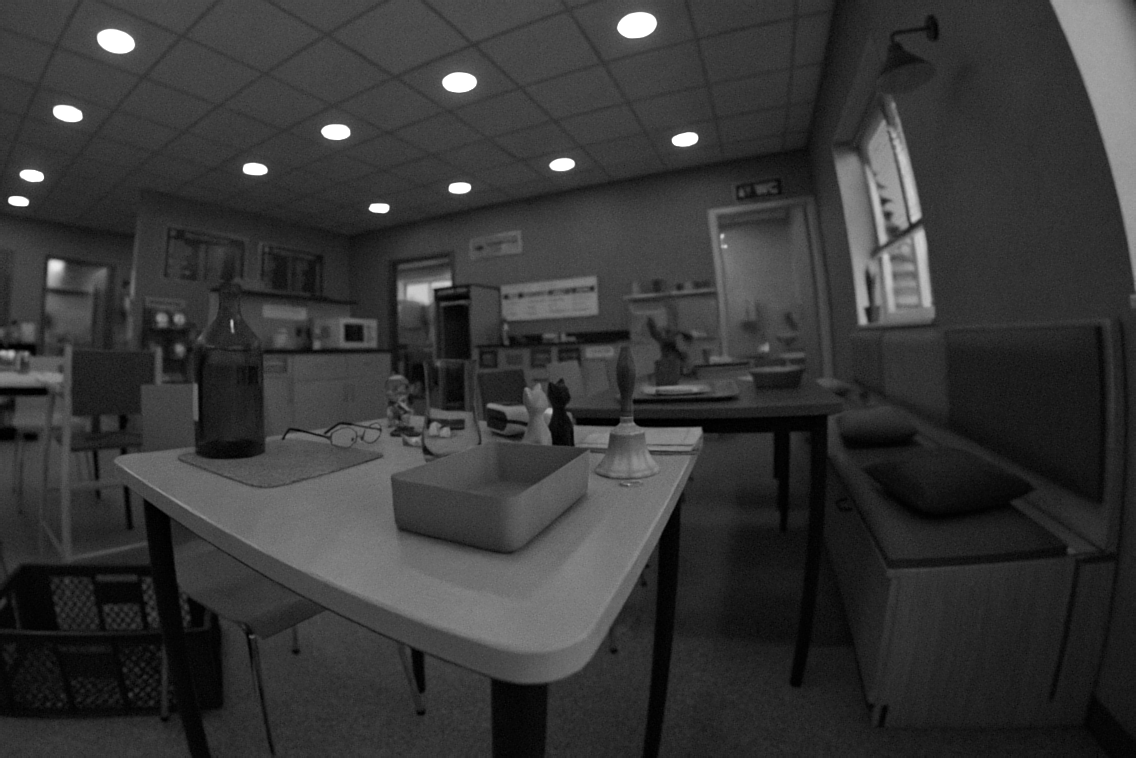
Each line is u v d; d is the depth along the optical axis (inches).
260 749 27.80
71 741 22.74
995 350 33.39
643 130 146.61
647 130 146.83
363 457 26.37
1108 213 18.00
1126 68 15.78
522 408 31.11
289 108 127.00
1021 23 23.68
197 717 20.37
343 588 11.08
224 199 202.47
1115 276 17.75
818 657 33.79
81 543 61.62
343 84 116.85
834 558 46.69
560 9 89.57
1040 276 27.69
